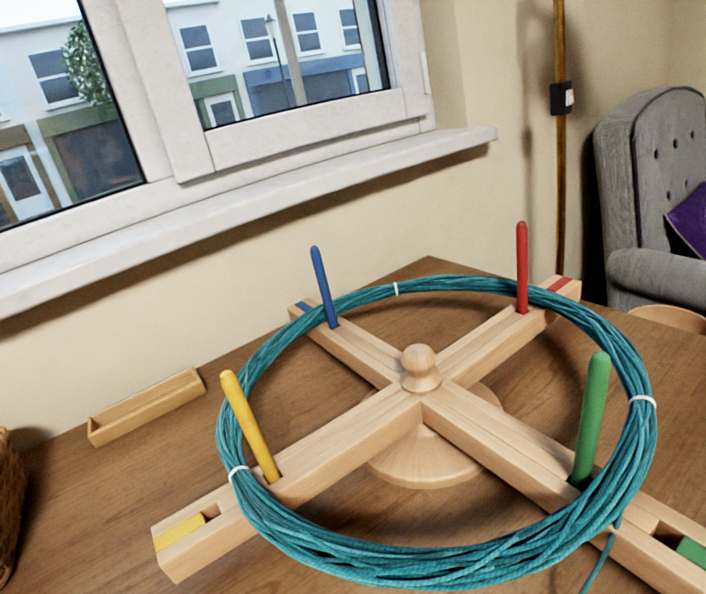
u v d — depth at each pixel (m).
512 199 0.901
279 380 0.520
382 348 0.432
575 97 0.936
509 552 0.197
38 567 0.324
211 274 0.572
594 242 1.199
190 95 0.539
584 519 0.202
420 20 0.728
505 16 0.734
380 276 0.746
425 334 0.543
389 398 0.359
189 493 0.377
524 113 0.844
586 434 0.217
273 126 0.619
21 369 0.464
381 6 0.678
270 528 0.245
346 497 0.340
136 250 0.457
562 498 0.236
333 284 0.694
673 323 0.783
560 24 0.625
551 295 0.411
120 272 0.502
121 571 0.310
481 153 0.802
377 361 0.413
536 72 0.829
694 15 1.080
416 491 0.330
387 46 0.712
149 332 0.545
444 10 0.682
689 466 0.284
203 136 0.567
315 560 0.220
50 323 0.470
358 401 0.452
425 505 0.316
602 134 0.894
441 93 0.778
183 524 0.277
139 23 0.477
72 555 0.331
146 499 0.378
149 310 0.537
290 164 0.677
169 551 0.258
